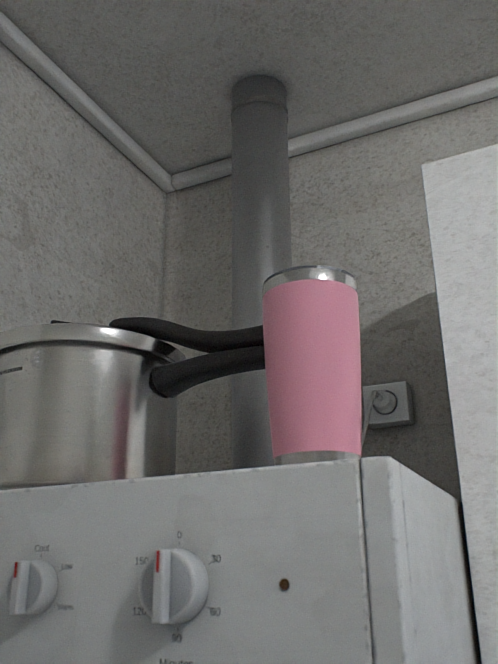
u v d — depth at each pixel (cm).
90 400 66.8
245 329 69.1
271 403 55.9
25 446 64.9
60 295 109.0
